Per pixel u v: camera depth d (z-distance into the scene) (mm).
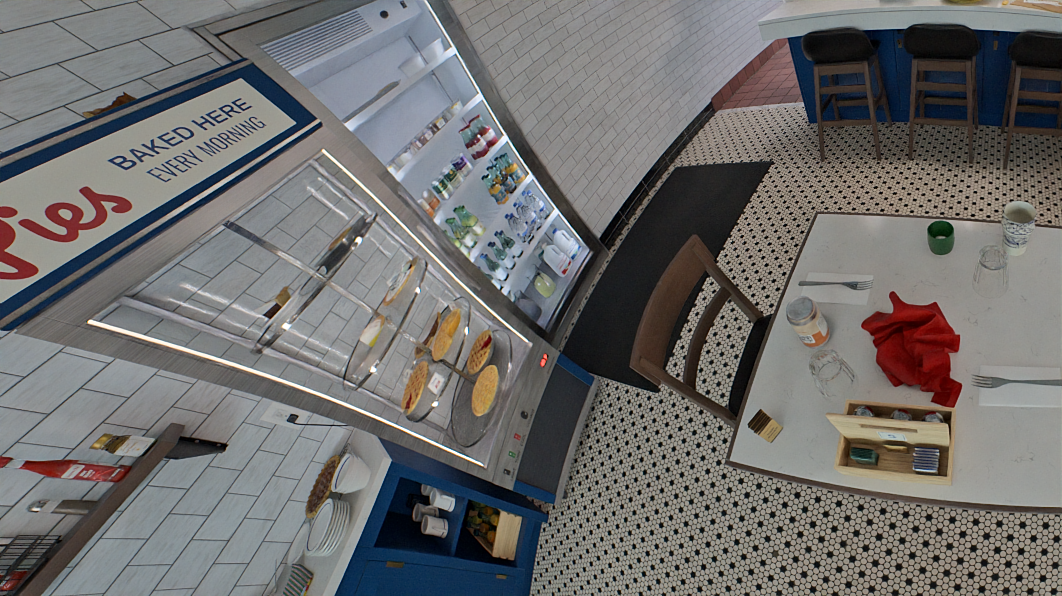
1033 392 759
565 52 1286
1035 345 821
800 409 740
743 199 2210
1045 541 1207
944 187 2226
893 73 2336
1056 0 1830
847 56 1913
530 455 959
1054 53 1762
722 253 1968
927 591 1114
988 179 2267
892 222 1028
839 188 2239
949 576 1145
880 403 687
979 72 2286
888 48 2189
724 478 1309
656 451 1343
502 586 666
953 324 852
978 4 1715
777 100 2964
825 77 2374
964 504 642
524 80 1074
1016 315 863
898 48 2187
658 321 835
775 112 2836
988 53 2171
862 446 694
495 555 709
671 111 2382
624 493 1218
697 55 2492
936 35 1767
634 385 1505
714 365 1588
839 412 738
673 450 1354
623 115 1919
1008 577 1139
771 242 2003
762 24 1782
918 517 1264
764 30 1818
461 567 510
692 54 2430
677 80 2353
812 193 2222
